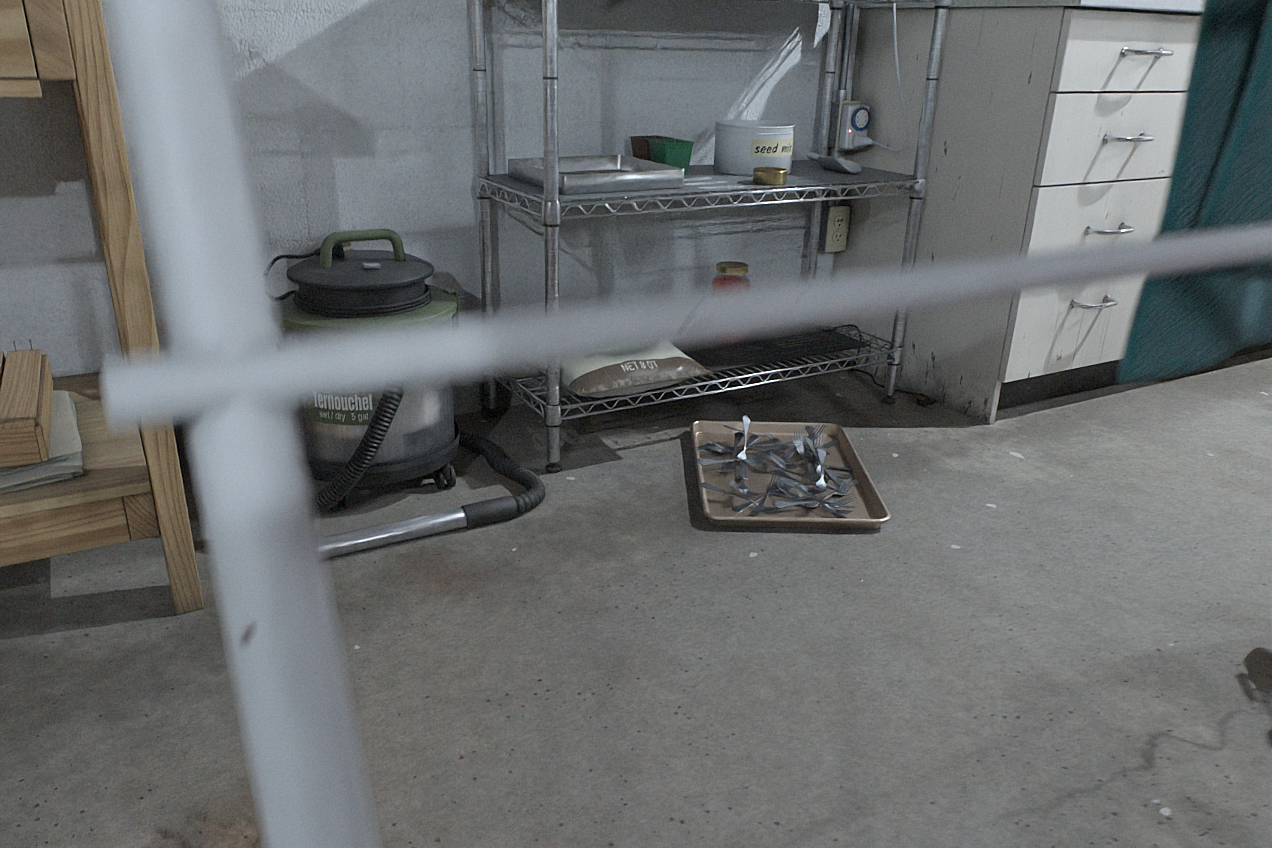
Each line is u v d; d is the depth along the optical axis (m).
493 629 1.380
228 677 1.264
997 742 1.183
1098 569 1.581
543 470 1.886
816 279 0.197
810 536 1.662
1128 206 2.112
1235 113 0.444
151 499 1.357
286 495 0.148
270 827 0.148
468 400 2.147
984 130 2.044
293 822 0.146
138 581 1.475
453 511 1.635
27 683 1.242
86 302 1.713
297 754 0.146
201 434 0.145
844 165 2.162
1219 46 0.426
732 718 1.212
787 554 1.602
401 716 1.201
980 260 0.218
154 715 1.191
